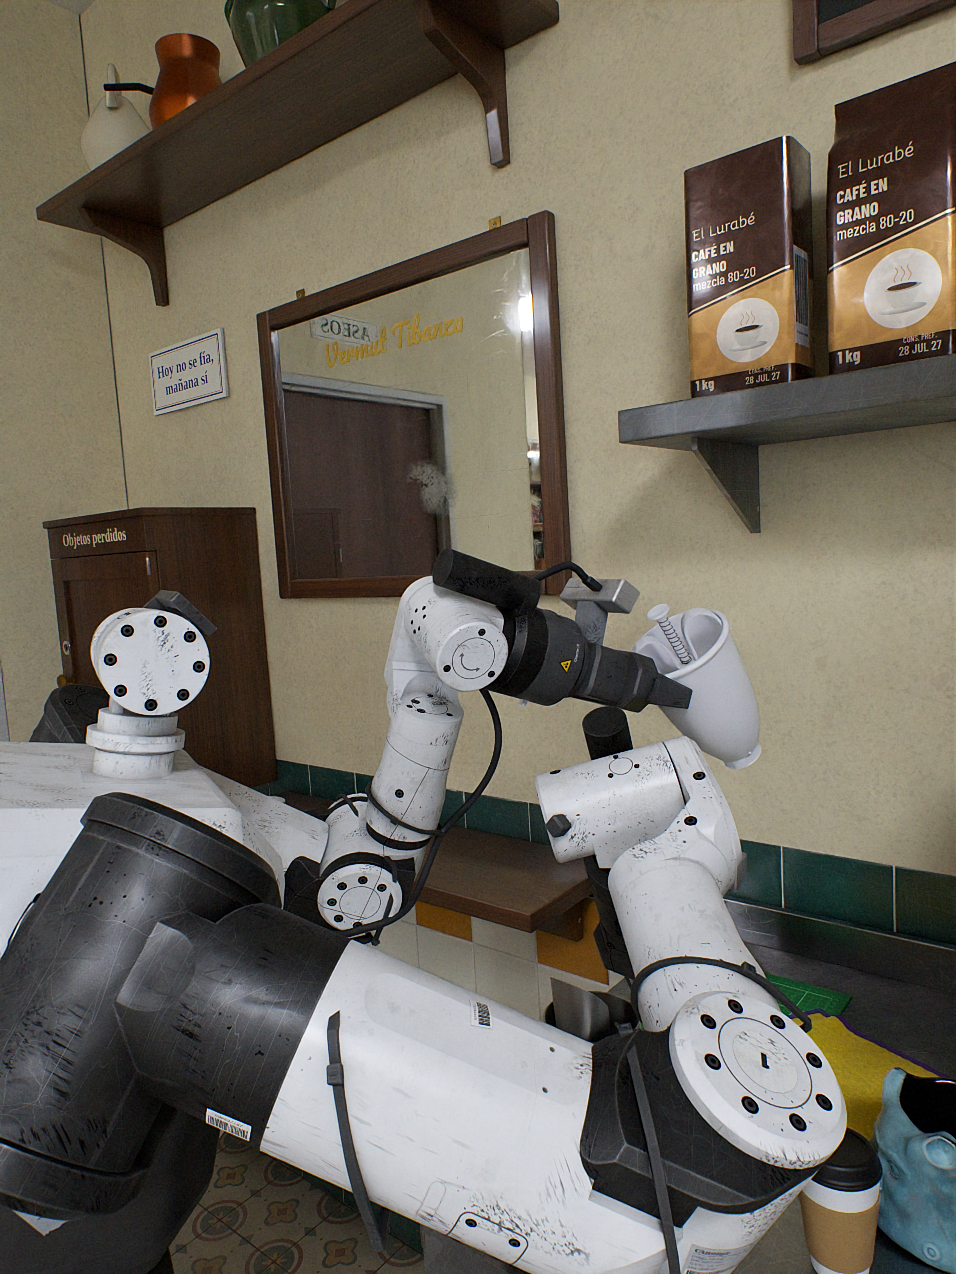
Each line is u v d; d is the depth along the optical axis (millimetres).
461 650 712
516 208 1398
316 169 1676
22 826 458
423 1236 868
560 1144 333
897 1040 1005
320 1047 338
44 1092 321
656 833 601
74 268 2135
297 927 377
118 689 529
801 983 1138
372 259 1611
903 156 905
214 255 1908
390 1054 341
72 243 2131
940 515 1062
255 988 346
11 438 2027
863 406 877
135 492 2226
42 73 2068
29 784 521
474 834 1579
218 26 1811
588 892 1344
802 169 1009
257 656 1925
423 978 377
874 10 1019
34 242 2060
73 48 2125
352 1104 333
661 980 458
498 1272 807
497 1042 357
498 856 1459
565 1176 329
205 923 360
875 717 1138
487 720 1563
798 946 1218
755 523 1184
